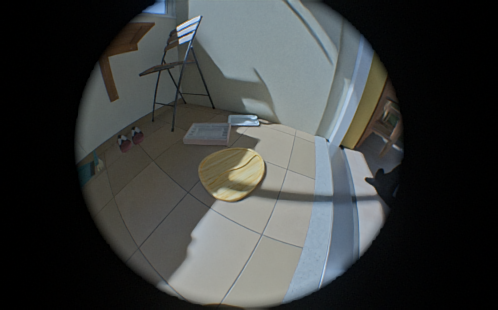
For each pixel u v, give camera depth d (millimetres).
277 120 794
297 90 602
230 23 492
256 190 404
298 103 646
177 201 347
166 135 666
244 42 557
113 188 315
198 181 427
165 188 381
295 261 192
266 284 149
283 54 508
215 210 339
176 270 162
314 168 477
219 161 494
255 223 305
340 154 543
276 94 688
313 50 406
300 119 698
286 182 427
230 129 721
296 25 356
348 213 269
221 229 288
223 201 366
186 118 850
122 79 485
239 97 836
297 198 367
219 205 353
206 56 732
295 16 321
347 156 534
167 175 432
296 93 616
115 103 507
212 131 690
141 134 641
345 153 576
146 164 465
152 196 342
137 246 181
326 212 302
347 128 510
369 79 309
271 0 300
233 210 341
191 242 242
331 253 178
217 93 907
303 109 650
